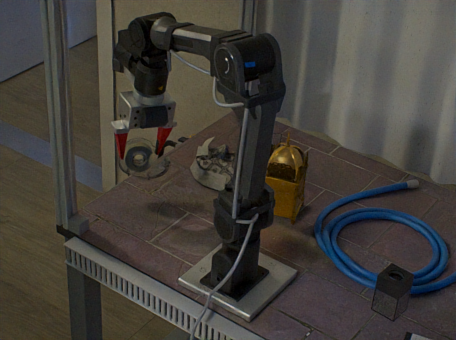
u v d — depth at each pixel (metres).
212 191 1.710
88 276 1.644
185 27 1.385
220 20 2.341
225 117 1.963
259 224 1.399
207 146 1.792
